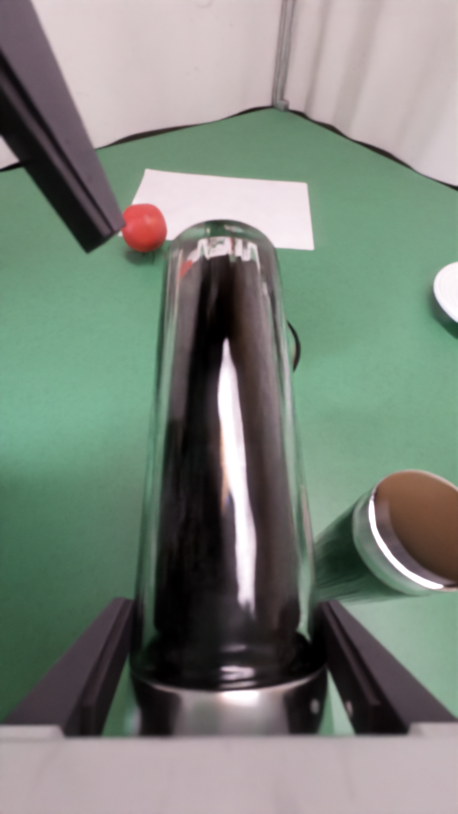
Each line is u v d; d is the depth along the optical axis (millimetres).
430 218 566
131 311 421
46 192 60
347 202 586
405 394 366
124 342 393
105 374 367
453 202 598
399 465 320
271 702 63
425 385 373
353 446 329
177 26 619
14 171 606
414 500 141
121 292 440
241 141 709
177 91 694
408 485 144
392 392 366
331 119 770
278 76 774
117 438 325
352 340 407
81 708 57
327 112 766
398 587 137
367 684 64
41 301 425
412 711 56
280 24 720
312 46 722
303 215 557
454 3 522
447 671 236
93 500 292
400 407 356
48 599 252
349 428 340
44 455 313
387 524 135
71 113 52
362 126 711
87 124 634
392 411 353
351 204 583
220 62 697
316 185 616
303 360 387
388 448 329
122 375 367
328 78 722
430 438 337
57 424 331
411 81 617
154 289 445
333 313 431
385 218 561
